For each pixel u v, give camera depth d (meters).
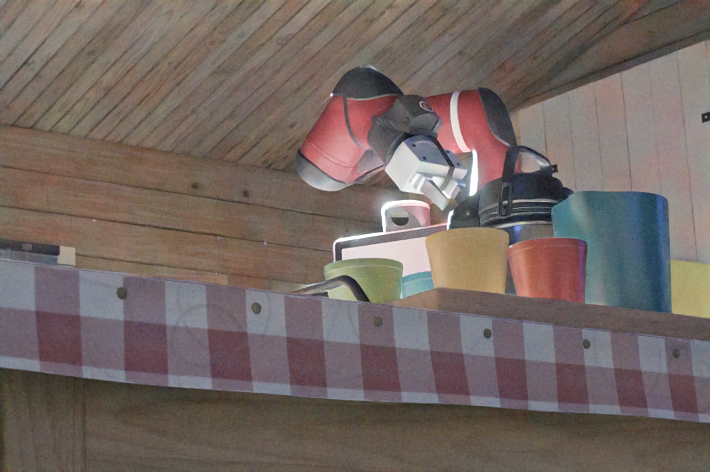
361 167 2.883
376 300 1.753
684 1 5.348
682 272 2.130
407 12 5.209
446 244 1.667
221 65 5.234
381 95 2.697
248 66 5.271
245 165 5.772
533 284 1.718
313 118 5.620
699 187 4.519
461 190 2.634
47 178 5.291
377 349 1.427
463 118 3.085
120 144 5.482
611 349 1.599
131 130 5.445
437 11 5.241
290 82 5.402
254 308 1.357
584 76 5.632
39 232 5.235
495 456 1.576
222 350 1.330
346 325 1.412
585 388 1.567
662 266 1.856
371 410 1.498
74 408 1.315
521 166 5.794
